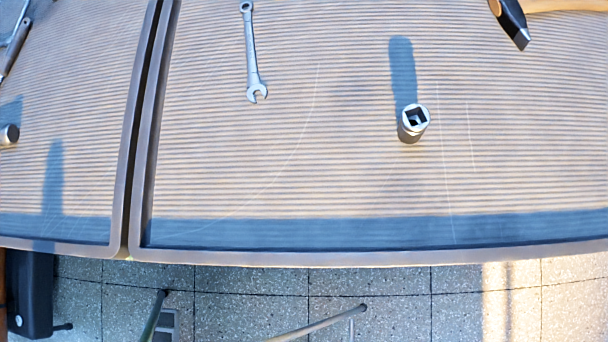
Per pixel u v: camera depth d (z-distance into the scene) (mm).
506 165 290
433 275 1155
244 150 318
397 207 293
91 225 319
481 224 282
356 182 301
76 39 376
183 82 341
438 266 1160
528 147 291
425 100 311
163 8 351
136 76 335
